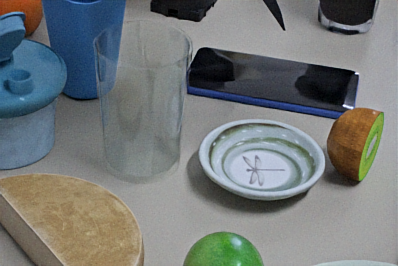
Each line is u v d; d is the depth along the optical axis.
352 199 0.695
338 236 0.659
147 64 0.841
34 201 0.628
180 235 0.652
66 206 0.626
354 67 0.855
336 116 0.779
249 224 0.665
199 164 0.721
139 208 0.674
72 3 0.719
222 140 0.722
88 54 0.751
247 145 0.728
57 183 0.647
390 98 0.814
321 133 0.764
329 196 0.696
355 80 0.818
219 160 0.709
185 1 0.901
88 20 0.729
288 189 0.684
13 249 0.632
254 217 0.672
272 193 0.659
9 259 0.623
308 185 0.669
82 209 0.625
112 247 0.598
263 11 0.937
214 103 0.793
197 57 0.838
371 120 0.685
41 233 0.602
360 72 0.848
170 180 0.703
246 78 0.812
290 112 0.788
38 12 0.859
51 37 0.760
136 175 0.689
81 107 0.778
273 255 0.640
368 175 0.720
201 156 0.690
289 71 0.825
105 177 0.702
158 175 0.707
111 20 0.747
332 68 0.833
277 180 0.695
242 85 0.802
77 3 0.717
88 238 0.602
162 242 0.645
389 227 0.670
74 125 0.756
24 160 0.702
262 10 0.939
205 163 0.683
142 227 0.657
